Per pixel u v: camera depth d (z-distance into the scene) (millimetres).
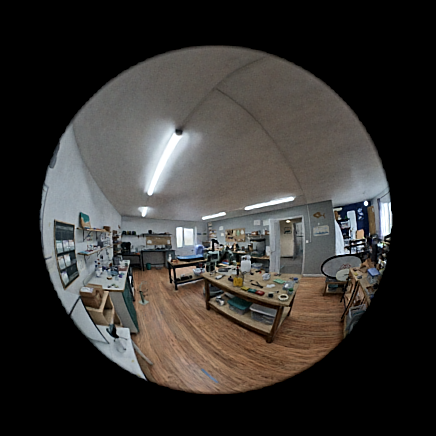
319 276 2037
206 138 753
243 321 1106
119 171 949
